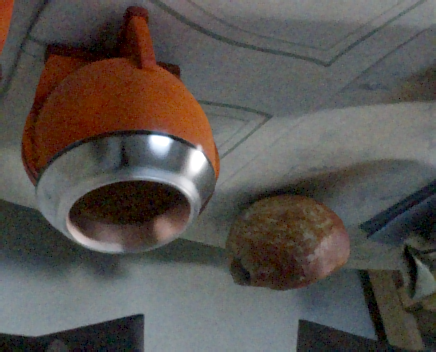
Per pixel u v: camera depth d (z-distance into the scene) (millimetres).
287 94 427
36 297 692
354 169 534
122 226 327
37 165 292
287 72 408
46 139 289
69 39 348
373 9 371
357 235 652
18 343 96
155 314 804
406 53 415
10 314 659
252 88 416
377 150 514
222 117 437
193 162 291
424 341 1273
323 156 507
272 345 933
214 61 387
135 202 353
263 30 371
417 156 535
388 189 577
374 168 539
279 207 508
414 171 557
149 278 827
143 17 332
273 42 381
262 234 494
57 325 693
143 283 816
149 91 291
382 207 607
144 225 328
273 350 929
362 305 1168
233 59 388
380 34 391
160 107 289
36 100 321
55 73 337
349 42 393
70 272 743
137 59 309
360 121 474
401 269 614
